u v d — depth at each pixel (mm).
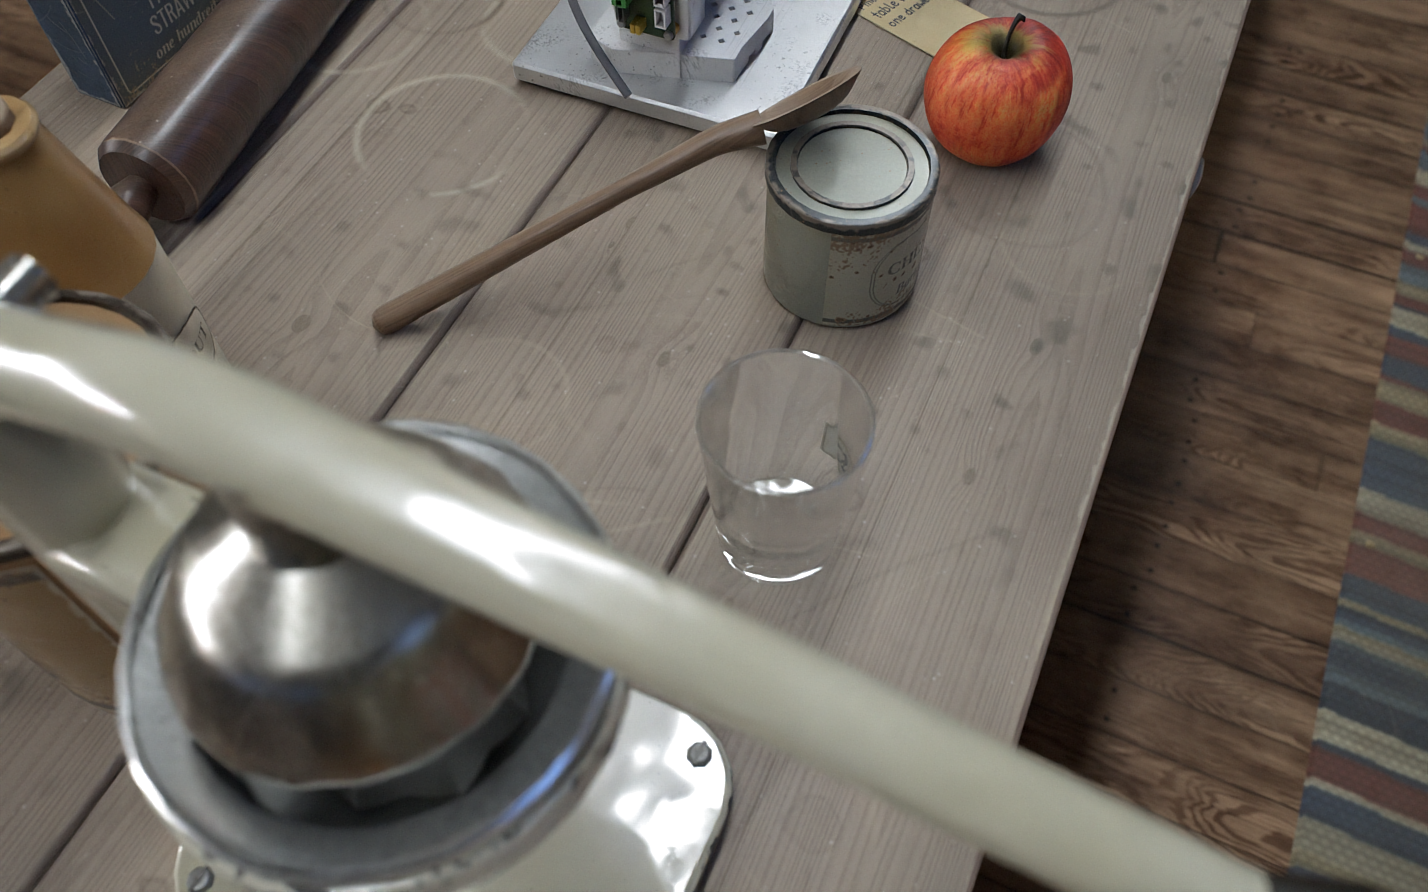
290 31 616
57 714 445
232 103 584
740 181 603
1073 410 520
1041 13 677
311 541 205
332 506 186
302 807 266
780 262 530
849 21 665
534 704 284
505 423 519
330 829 237
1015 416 518
